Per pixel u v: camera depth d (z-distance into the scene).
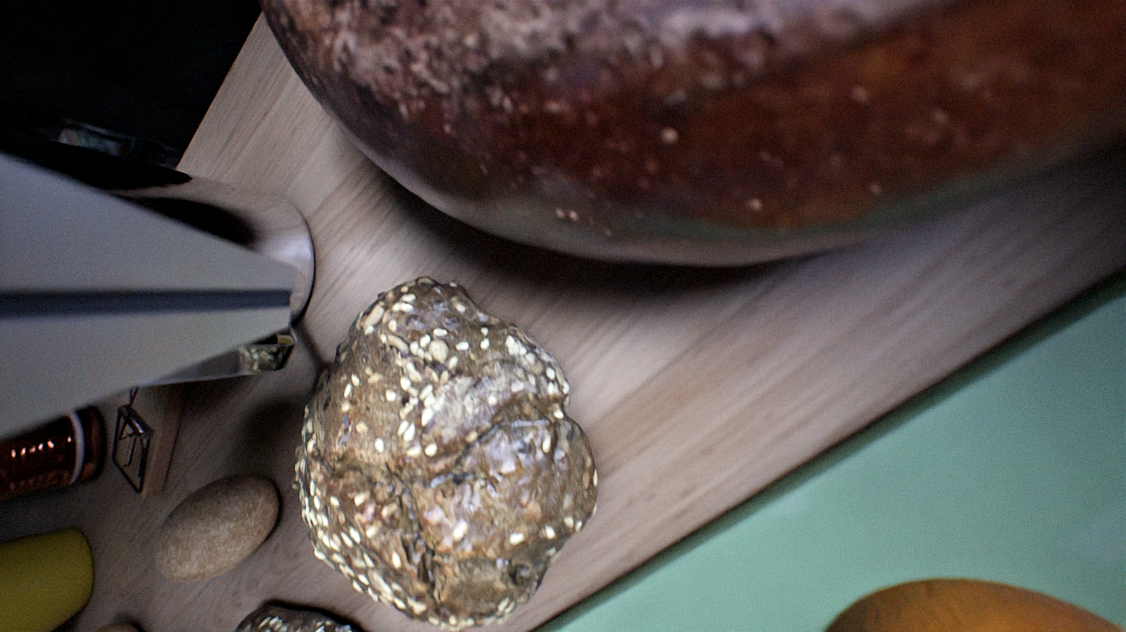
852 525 0.080
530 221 0.064
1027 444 0.070
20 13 0.789
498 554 0.089
